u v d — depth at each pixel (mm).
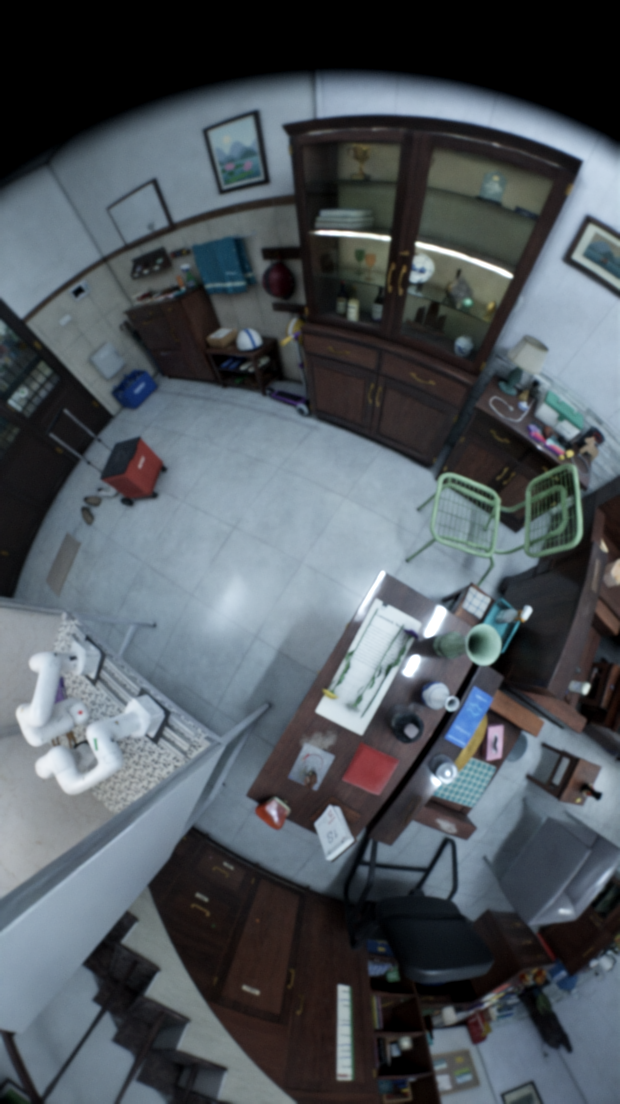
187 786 608
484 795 1515
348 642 767
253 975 651
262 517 1604
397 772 750
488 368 884
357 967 890
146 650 1580
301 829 1522
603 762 1500
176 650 1577
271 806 713
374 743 755
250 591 1585
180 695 1566
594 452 805
